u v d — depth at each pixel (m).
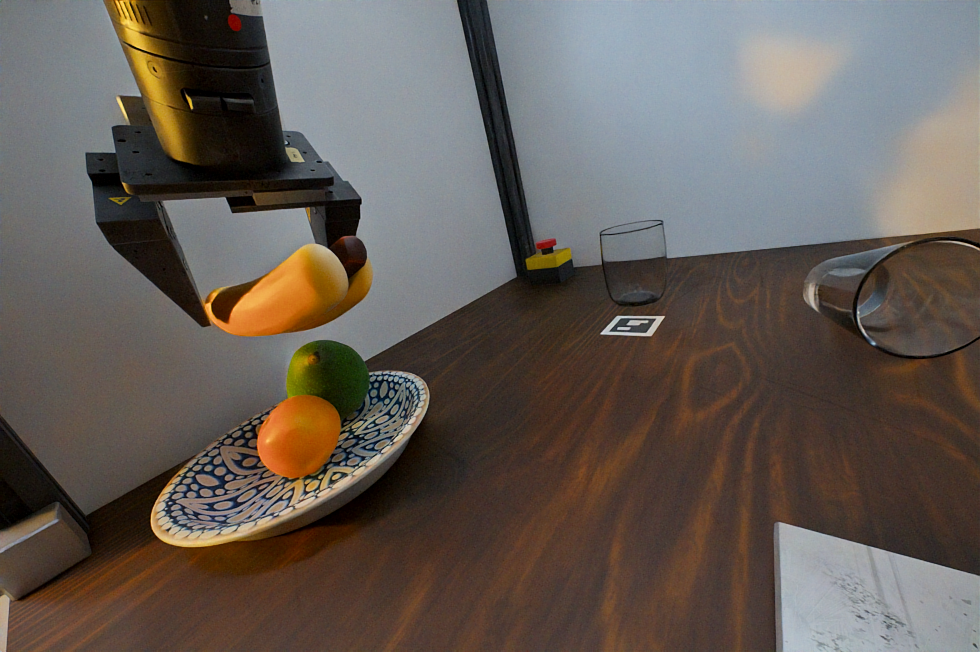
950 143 0.428
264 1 0.397
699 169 0.576
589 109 0.629
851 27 0.434
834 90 0.462
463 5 0.638
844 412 0.214
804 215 0.528
